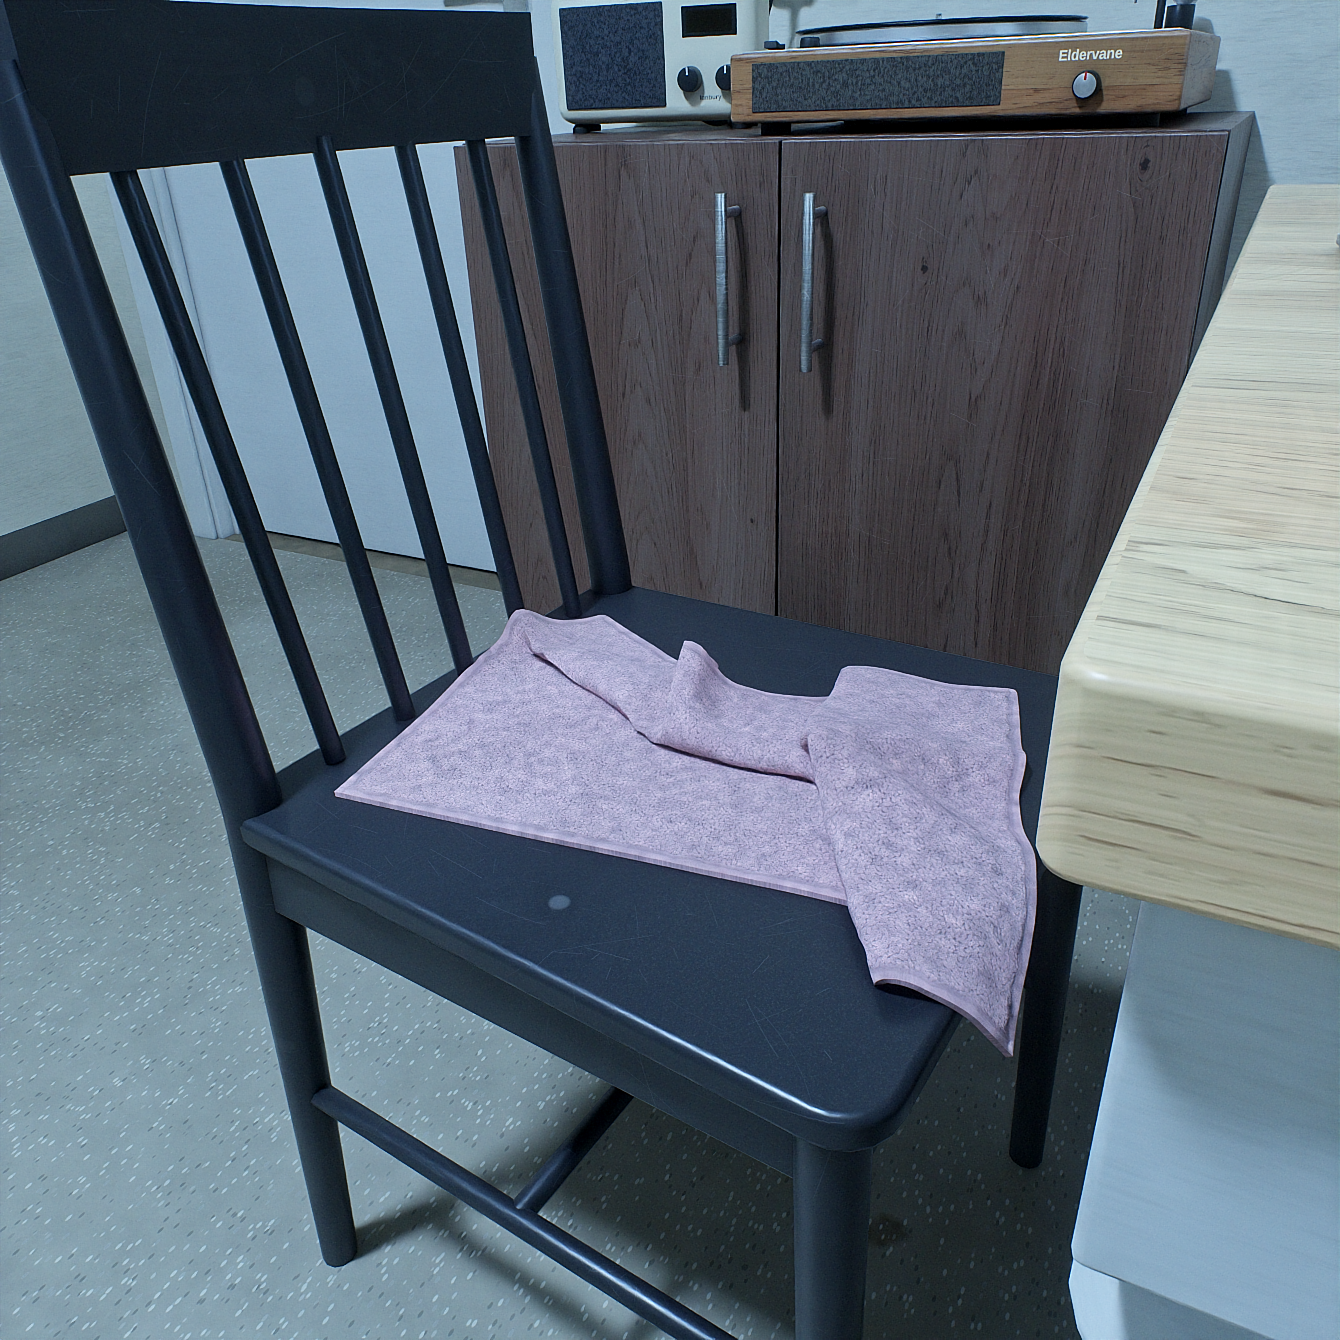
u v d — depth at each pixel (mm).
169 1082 1067
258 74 622
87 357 553
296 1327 849
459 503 2115
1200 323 1059
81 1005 1163
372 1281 879
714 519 1306
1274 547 206
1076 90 983
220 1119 1025
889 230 1075
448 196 1838
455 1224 921
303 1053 763
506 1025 597
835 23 1403
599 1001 517
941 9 1343
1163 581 194
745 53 1120
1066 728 173
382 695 1740
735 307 1181
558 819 638
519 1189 948
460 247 1869
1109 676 166
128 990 1180
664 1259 887
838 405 1175
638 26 1306
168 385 2246
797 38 1168
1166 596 188
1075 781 175
